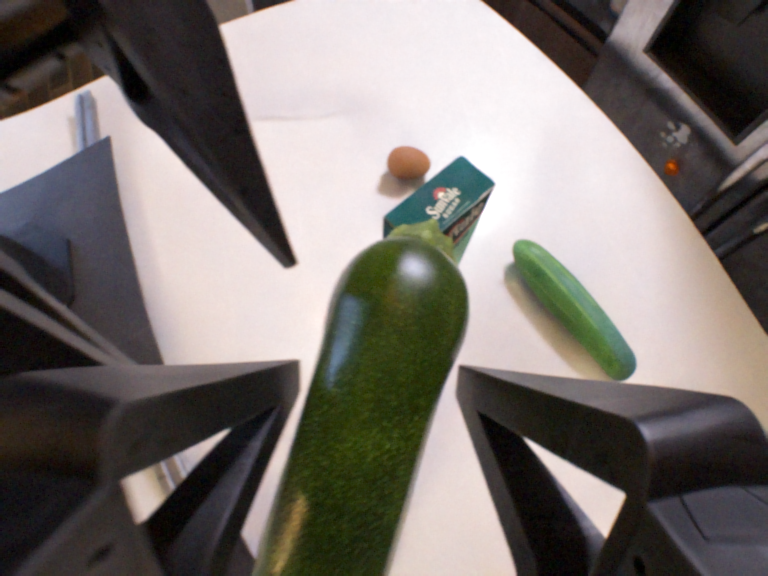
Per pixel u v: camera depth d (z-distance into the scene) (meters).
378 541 0.083
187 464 0.371
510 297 0.472
